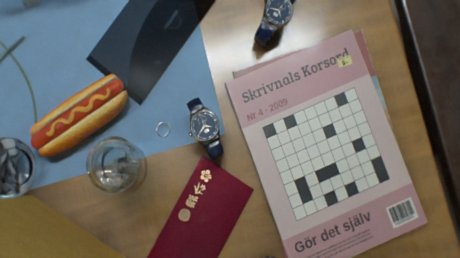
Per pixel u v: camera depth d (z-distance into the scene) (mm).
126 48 775
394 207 746
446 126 779
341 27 784
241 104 760
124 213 748
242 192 751
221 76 773
